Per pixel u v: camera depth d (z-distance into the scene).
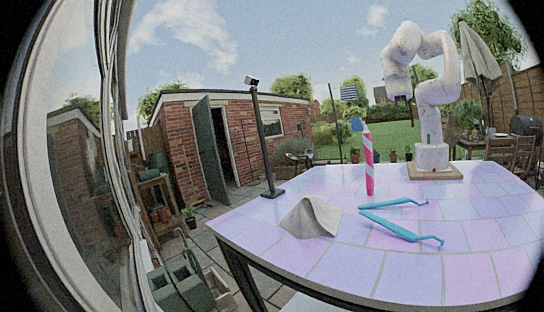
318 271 0.183
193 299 0.239
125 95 1.508
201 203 2.936
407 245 0.168
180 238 1.752
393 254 0.165
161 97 2.446
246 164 3.970
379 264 0.159
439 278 0.088
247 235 0.307
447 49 0.200
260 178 4.052
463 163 0.327
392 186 0.375
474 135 0.865
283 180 3.757
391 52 0.274
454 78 0.207
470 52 0.595
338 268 0.178
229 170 6.338
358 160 2.638
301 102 5.982
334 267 0.182
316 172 0.692
